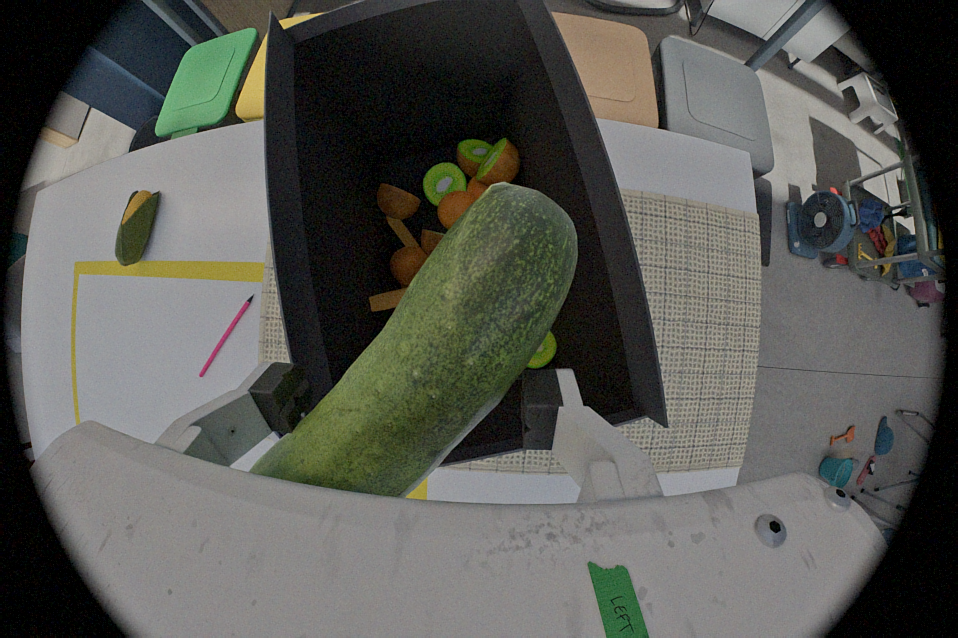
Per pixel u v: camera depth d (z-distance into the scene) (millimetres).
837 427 1071
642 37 556
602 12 1137
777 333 1095
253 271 420
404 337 75
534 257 68
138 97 726
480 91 306
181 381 423
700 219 397
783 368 1094
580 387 251
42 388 444
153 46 632
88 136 1244
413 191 407
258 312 419
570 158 190
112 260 433
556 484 402
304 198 188
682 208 398
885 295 1064
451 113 336
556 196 240
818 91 1090
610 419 169
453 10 196
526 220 69
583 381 267
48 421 443
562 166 209
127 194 434
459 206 332
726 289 395
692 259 397
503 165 310
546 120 213
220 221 423
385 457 76
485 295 68
